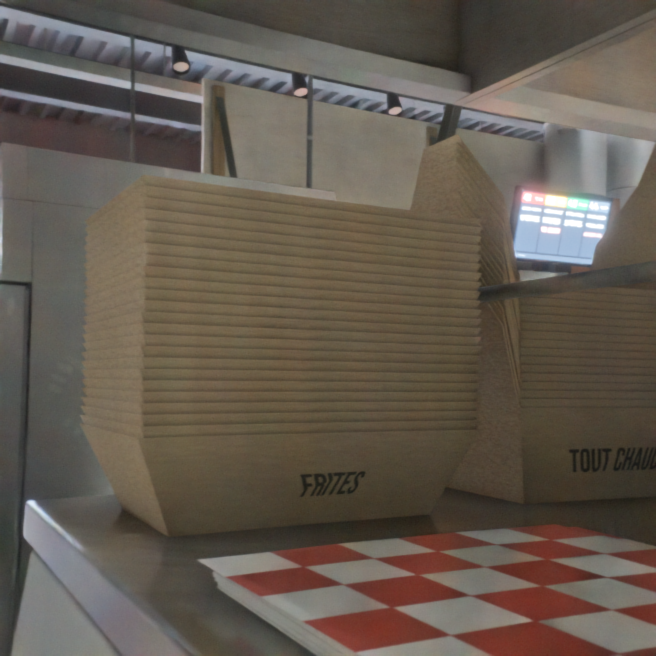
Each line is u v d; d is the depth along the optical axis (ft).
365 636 0.623
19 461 5.896
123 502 1.349
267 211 1.174
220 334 1.134
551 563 0.877
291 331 1.181
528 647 0.608
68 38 20.078
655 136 4.547
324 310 1.207
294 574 0.810
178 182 1.111
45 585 1.265
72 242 6.073
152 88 9.686
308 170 7.258
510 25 3.633
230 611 0.789
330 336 1.213
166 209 1.106
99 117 25.512
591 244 10.622
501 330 1.447
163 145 27.471
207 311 1.126
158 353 1.093
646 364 1.588
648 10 2.978
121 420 1.183
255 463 1.166
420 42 3.864
